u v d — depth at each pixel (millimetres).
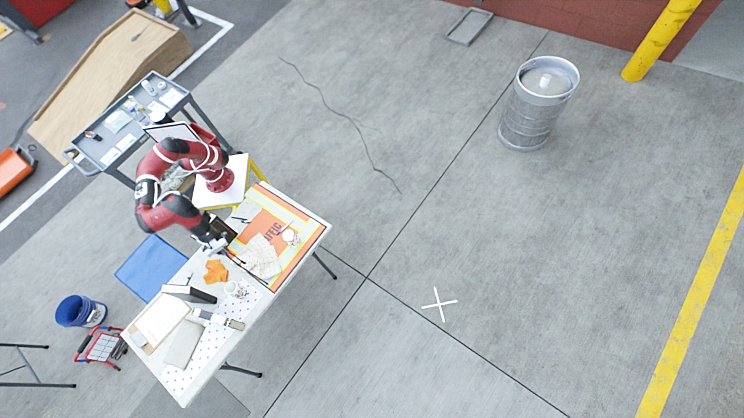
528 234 2429
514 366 2090
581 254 2309
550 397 1991
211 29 4177
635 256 2247
